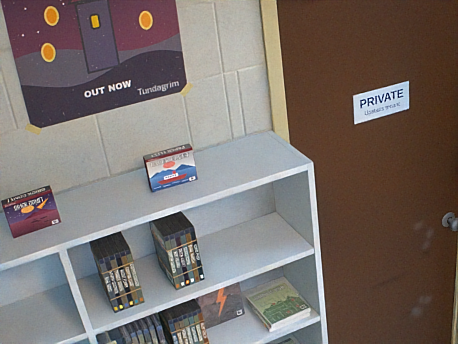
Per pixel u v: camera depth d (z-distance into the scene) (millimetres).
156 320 1721
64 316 1629
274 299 1998
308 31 1898
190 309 1754
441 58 2198
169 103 1698
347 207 2278
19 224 1459
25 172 1574
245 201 1941
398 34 2065
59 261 1712
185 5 1602
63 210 1565
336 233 2305
